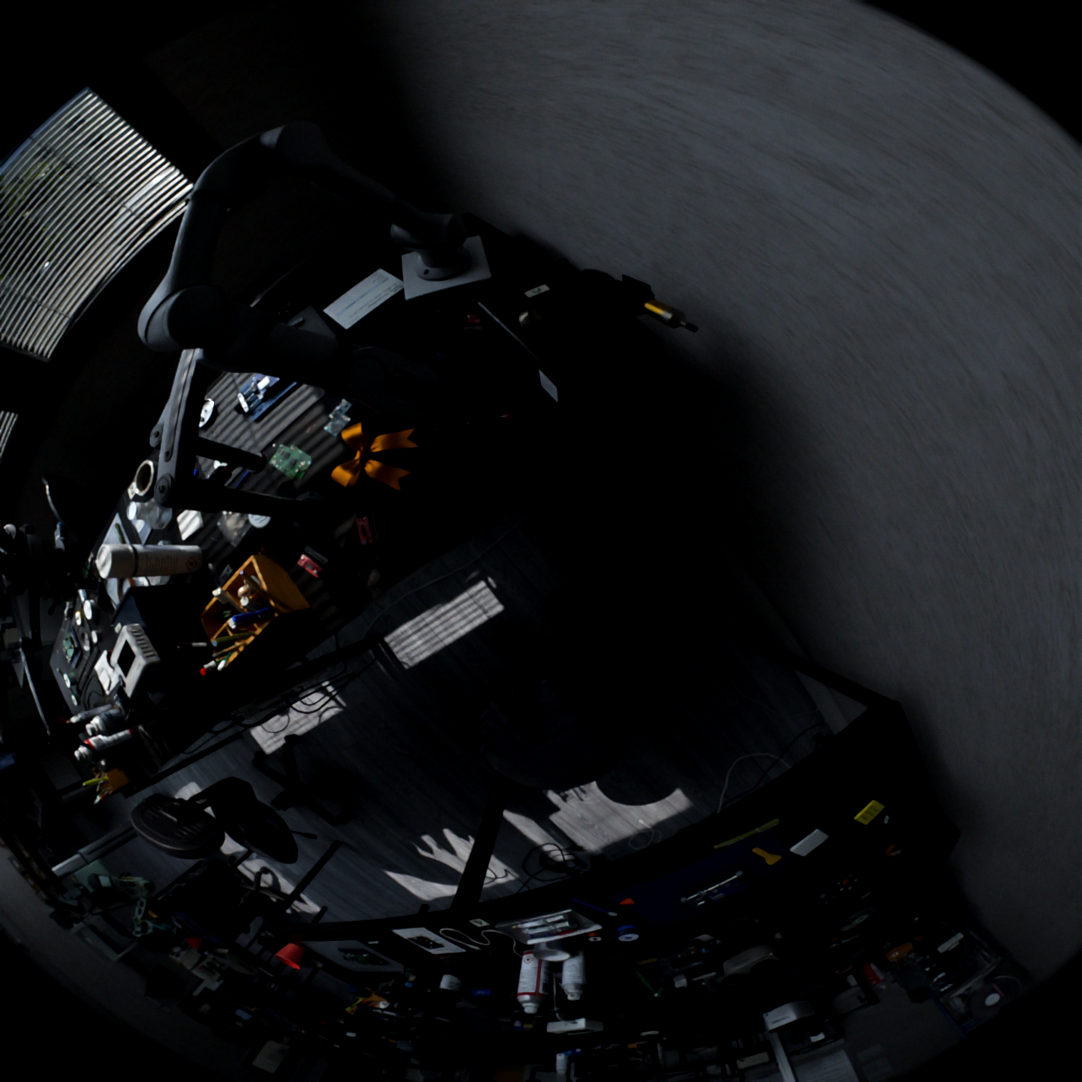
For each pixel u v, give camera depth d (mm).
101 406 661
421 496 557
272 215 566
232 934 872
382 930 555
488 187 524
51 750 1139
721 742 1249
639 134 224
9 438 372
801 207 201
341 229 769
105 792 489
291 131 116
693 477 1015
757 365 475
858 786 512
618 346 396
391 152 557
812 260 252
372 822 1310
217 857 1372
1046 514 182
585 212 439
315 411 569
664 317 385
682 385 541
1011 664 293
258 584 481
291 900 817
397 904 1303
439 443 557
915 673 567
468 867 775
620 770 1265
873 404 340
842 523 561
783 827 519
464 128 351
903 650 577
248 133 253
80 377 512
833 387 380
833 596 745
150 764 593
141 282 446
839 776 516
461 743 1294
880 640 648
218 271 625
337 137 415
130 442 881
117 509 600
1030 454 175
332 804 1320
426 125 379
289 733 1331
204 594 578
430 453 557
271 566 539
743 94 103
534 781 786
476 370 556
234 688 572
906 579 475
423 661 1304
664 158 245
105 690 603
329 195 612
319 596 563
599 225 450
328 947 562
